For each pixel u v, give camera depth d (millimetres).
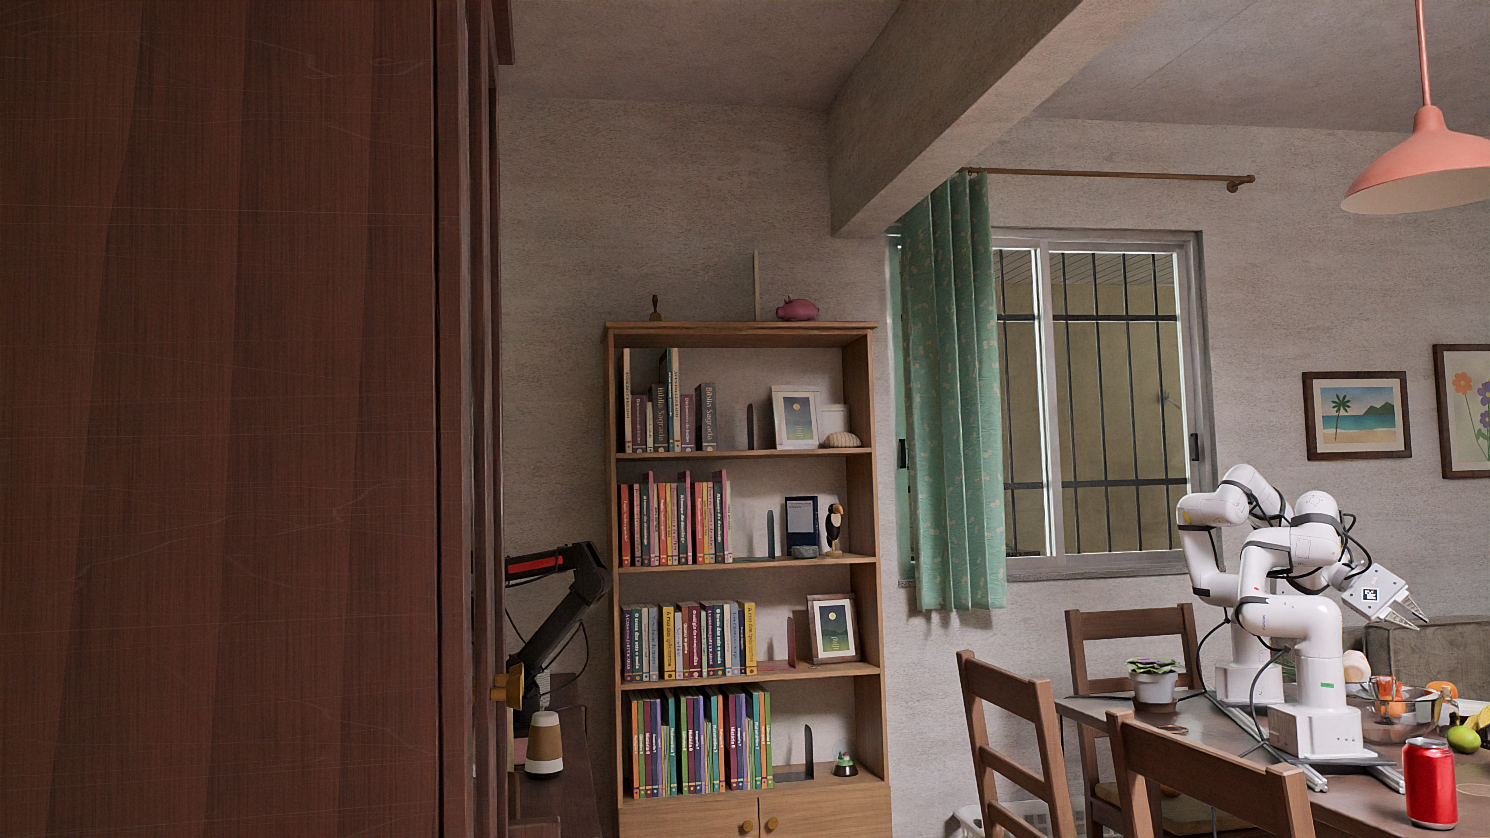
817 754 3361
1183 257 3838
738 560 3172
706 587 3337
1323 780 1776
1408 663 3334
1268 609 1979
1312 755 1892
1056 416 3659
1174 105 3616
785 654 3367
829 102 3492
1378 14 2956
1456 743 1995
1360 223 3906
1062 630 3558
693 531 3153
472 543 912
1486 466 3903
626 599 3288
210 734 630
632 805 2965
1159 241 3811
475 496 915
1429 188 2129
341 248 667
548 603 3249
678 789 3089
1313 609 1942
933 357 3391
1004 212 3641
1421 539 3847
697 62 3141
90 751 618
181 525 637
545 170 3355
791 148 3515
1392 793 1758
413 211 677
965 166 3627
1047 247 3704
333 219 667
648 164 3419
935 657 3467
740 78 3270
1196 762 1450
